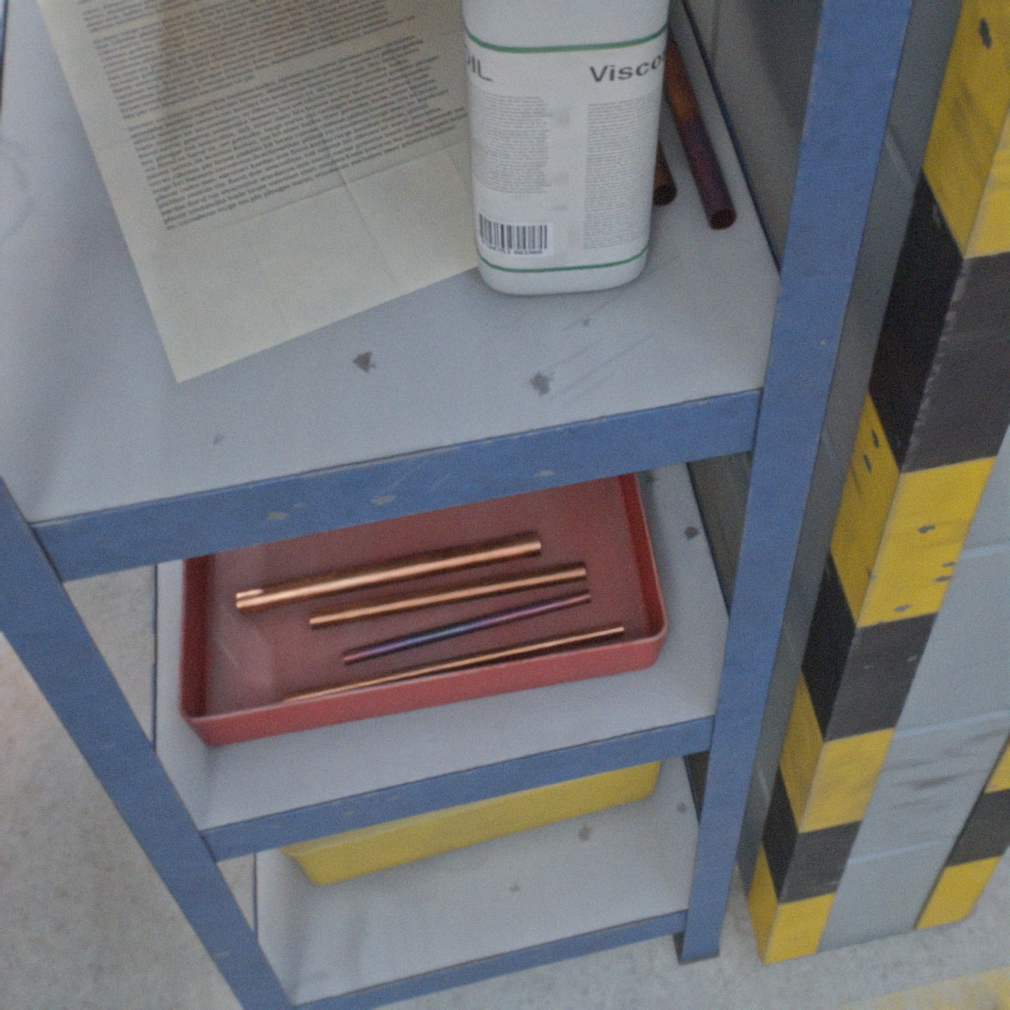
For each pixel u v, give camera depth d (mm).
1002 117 523
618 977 1296
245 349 677
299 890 1224
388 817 928
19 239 720
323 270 707
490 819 1202
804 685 959
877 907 1240
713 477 1186
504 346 678
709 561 1000
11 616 659
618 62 584
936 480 706
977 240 569
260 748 918
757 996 1287
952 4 561
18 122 771
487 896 1219
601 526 1011
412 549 1000
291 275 705
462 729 924
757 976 1297
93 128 768
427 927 1204
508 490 676
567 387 663
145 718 1447
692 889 1161
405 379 666
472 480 663
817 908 1193
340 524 666
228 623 966
